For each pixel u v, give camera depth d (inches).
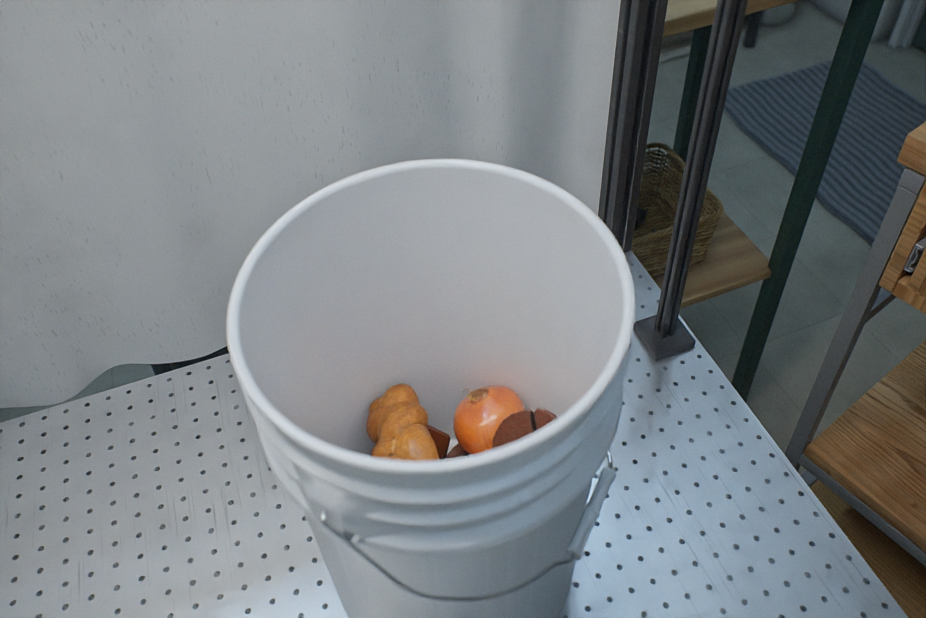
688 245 35.75
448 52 35.57
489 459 18.75
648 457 35.63
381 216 27.67
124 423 38.07
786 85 107.51
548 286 28.12
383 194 27.14
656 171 64.97
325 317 28.45
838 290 81.81
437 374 33.58
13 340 35.92
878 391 49.80
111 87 30.56
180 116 32.72
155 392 39.27
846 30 47.62
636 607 31.05
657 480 34.82
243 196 36.21
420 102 36.35
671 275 36.99
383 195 27.17
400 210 27.78
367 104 34.88
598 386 20.07
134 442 37.29
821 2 121.10
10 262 33.83
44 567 33.24
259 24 31.32
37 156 31.95
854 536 52.69
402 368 32.79
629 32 35.75
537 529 23.05
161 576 32.72
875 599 30.99
